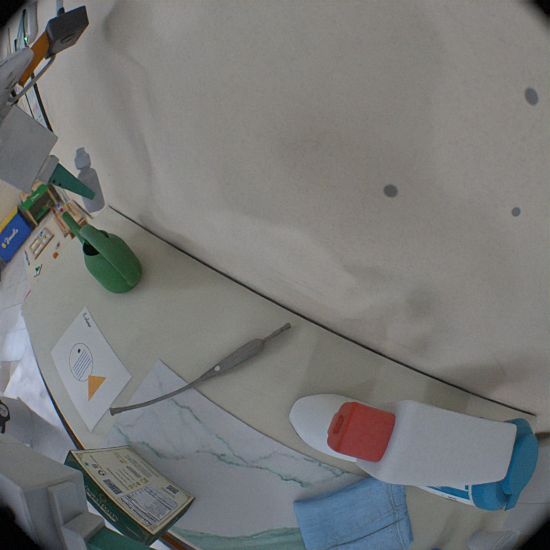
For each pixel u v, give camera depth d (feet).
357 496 0.557
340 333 1.089
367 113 0.331
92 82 0.530
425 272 0.529
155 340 1.028
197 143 0.606
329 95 0.338
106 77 0.489
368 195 0.469
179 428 0.776
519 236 0.284
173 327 1.080
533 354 0.408
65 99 0.716
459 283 0.479
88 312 1.075
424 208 0.408
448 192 0.348
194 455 0.707
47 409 0.870
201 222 0.975
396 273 0.595
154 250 1.387
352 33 0.218
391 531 0.413
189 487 0.603
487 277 0.406
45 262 2.403
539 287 0.296
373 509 0.517
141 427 0.746
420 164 0.346
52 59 0.213
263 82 0.371
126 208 1.466
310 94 0.353
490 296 0.432
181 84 0.444
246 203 0.717
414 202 0.413
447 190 0.347
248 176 0.618
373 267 0.631
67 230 2.763
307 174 0.515
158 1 0.213
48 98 0.800
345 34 0.225
